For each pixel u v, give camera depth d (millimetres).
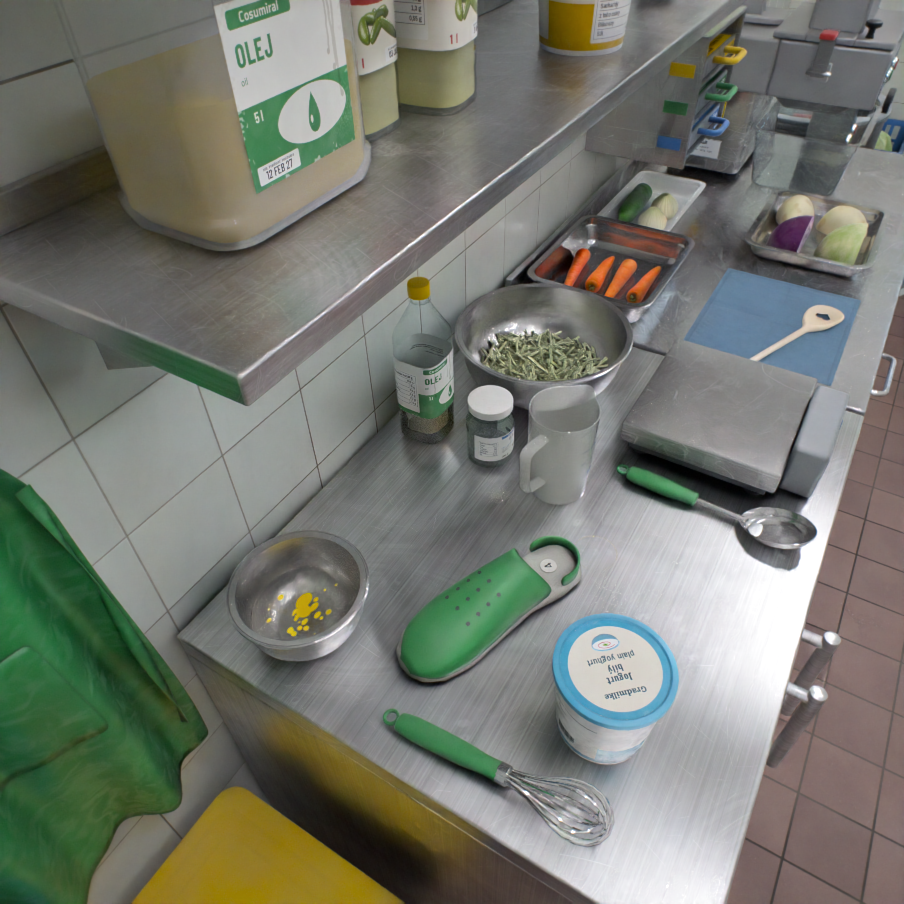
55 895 776
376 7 606
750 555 990
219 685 958
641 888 700
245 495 963
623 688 721
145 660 806
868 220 1668
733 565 978
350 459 1172
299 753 957
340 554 929
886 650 1832
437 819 801
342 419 1108
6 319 599
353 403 1120
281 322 455
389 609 940
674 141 1473
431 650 844
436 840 860
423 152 652
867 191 1809
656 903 690
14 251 532
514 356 1307
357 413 1141
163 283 493
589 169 1657
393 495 1088
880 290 1473
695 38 962
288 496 1053
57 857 793
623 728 693
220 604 952
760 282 1505
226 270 504
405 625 922
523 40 912
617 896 695
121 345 468
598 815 723
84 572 697
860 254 1570
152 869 1088
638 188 1738
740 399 1125
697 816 746
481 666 877
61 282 498
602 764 787
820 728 1689
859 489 2237
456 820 765
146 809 903
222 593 965
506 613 873
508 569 883
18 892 736
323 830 1210
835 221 1619
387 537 1028
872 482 2257
